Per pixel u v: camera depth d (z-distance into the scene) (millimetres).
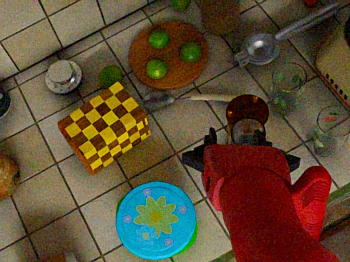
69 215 968
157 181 885
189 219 849
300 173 932
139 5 1127
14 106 1084
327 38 1036
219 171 560
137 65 1064
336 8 1031
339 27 908
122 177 982
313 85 999
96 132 923
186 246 845
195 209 935
